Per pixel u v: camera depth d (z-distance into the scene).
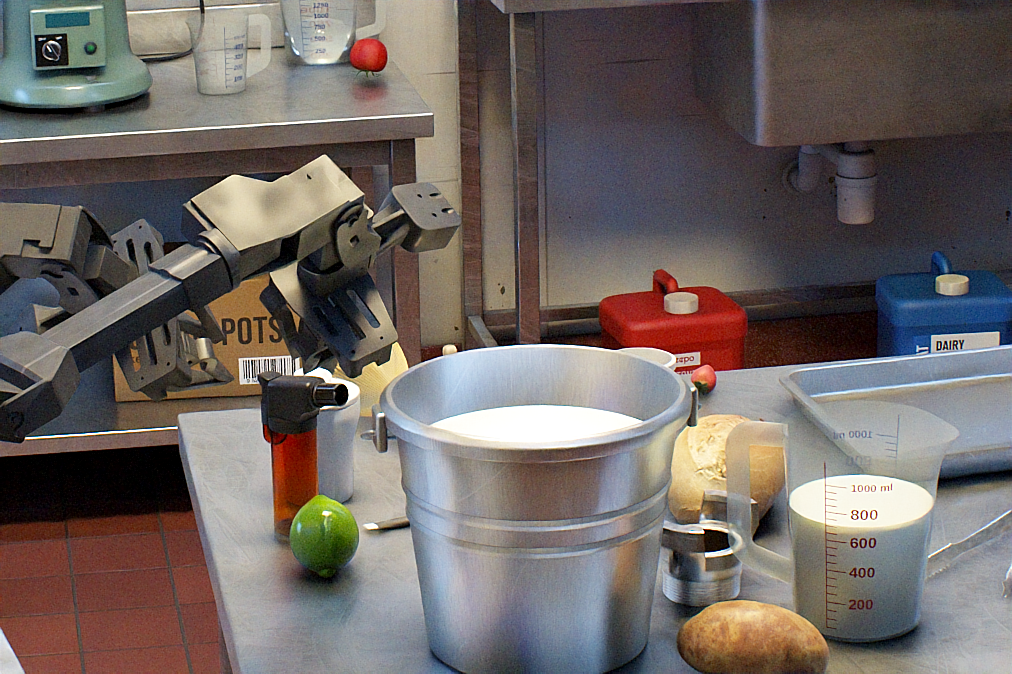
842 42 4.541
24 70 4.554
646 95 5.129
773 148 5.183
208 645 4.186
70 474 4.933
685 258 5.211
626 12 5.089
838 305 5.271
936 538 2.206
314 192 1.989
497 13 5.060
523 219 4.518
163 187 5.060
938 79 4.578
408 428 1.952
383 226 2.086
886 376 2.555
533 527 1.930
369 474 2.413
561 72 5.100
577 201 5.160
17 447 4.528
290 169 4.484
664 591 2.126
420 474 1.971
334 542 2.173
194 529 4.655
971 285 4.913
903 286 4.926
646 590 1.998
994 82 4.591
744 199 5.199
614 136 5.140
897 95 4.576
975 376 2.569
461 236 5.075
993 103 4.601
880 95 4.572
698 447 2.239
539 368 2.110
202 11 4.931
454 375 2.095
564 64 5.097
